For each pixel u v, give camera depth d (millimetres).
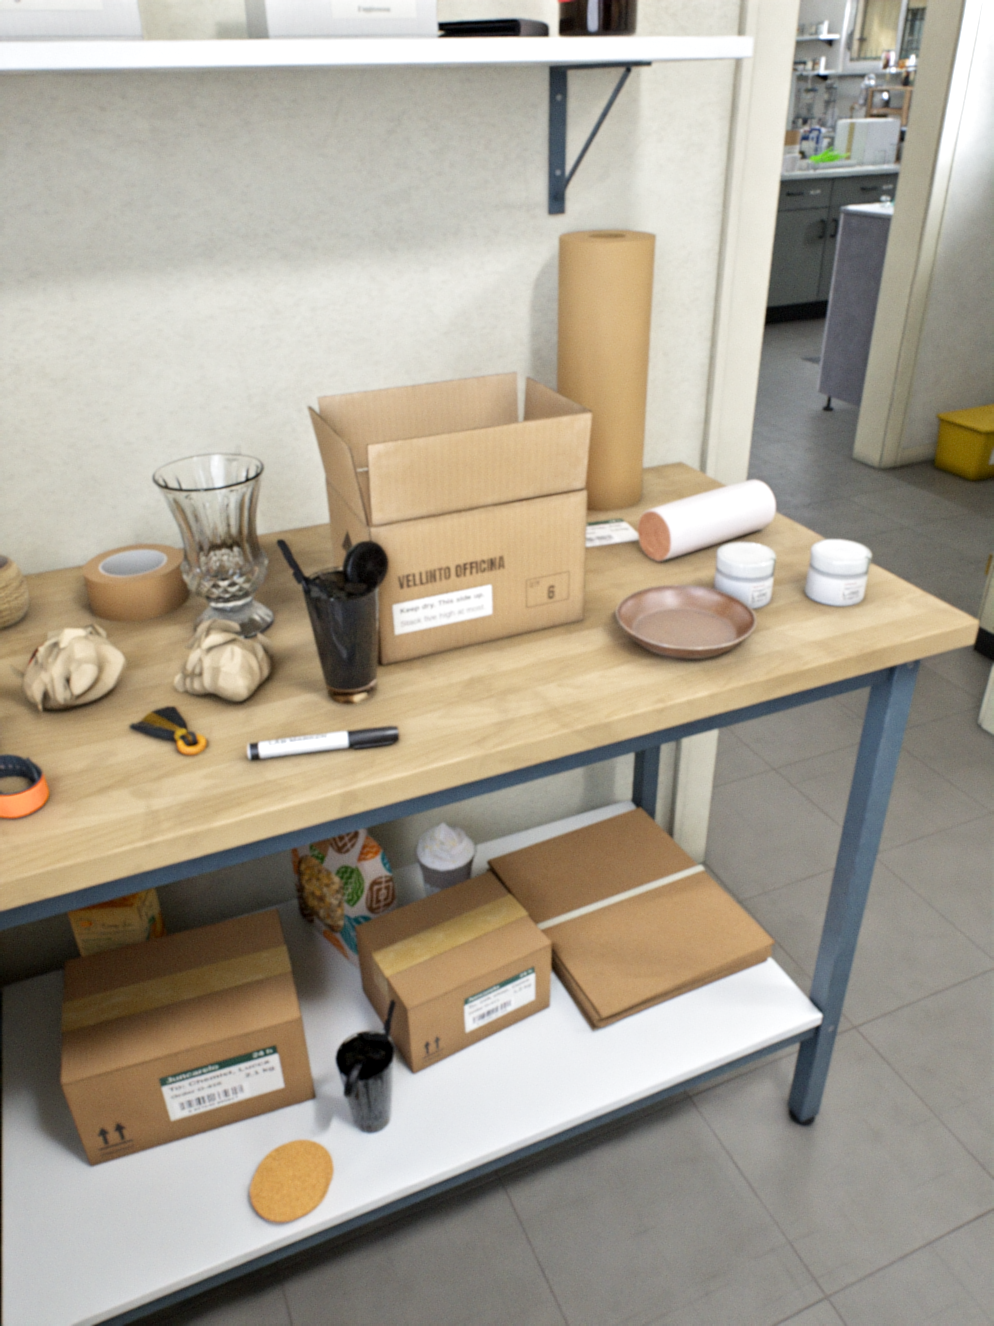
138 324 1186
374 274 1268
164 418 1246
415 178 1234
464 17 1174
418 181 1237
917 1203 1424
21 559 1255
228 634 984
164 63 879
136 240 1145
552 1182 1463
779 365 5601
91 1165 1224
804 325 6492
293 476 1347
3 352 1143
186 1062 1195
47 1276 1115
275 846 898
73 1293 1098
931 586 3140
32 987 1477
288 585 1206
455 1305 1318
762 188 1411
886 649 1050
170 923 1605
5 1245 1146
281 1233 1151
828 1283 1332
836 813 2182
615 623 1103
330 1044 1377
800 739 2429
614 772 1851
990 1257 1357
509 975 1343
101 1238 1150
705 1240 1385
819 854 2068
